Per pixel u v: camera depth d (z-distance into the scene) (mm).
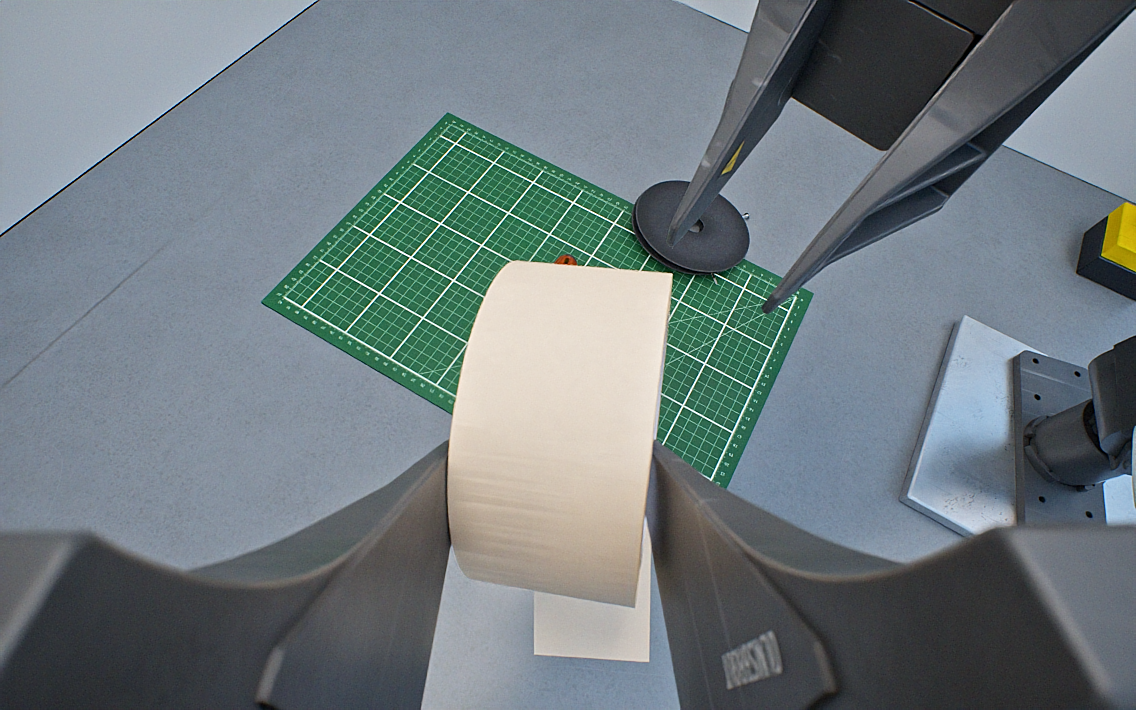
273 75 698
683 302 604
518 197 645
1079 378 577
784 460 542
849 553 76
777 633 68
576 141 693
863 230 200
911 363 599
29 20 512
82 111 584
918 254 662
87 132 598
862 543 514
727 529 88
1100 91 660
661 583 131
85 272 565
